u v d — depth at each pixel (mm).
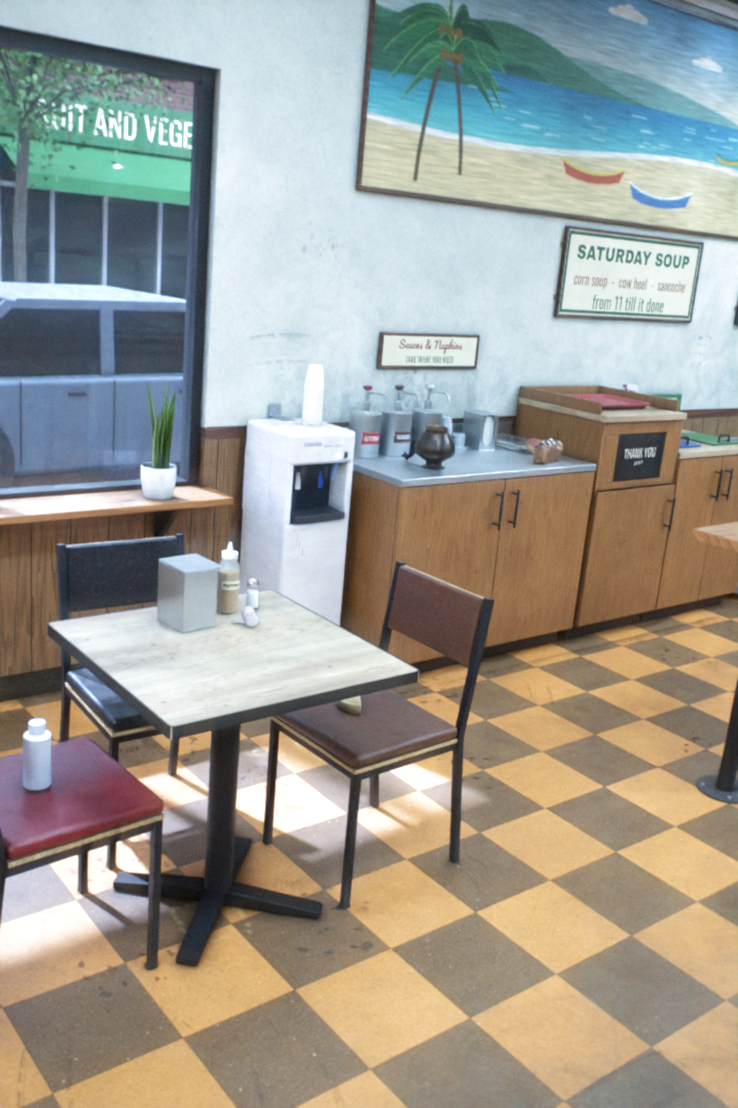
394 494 4190
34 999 2469
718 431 6387
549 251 5113
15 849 2257
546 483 4669
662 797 3691
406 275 4617
